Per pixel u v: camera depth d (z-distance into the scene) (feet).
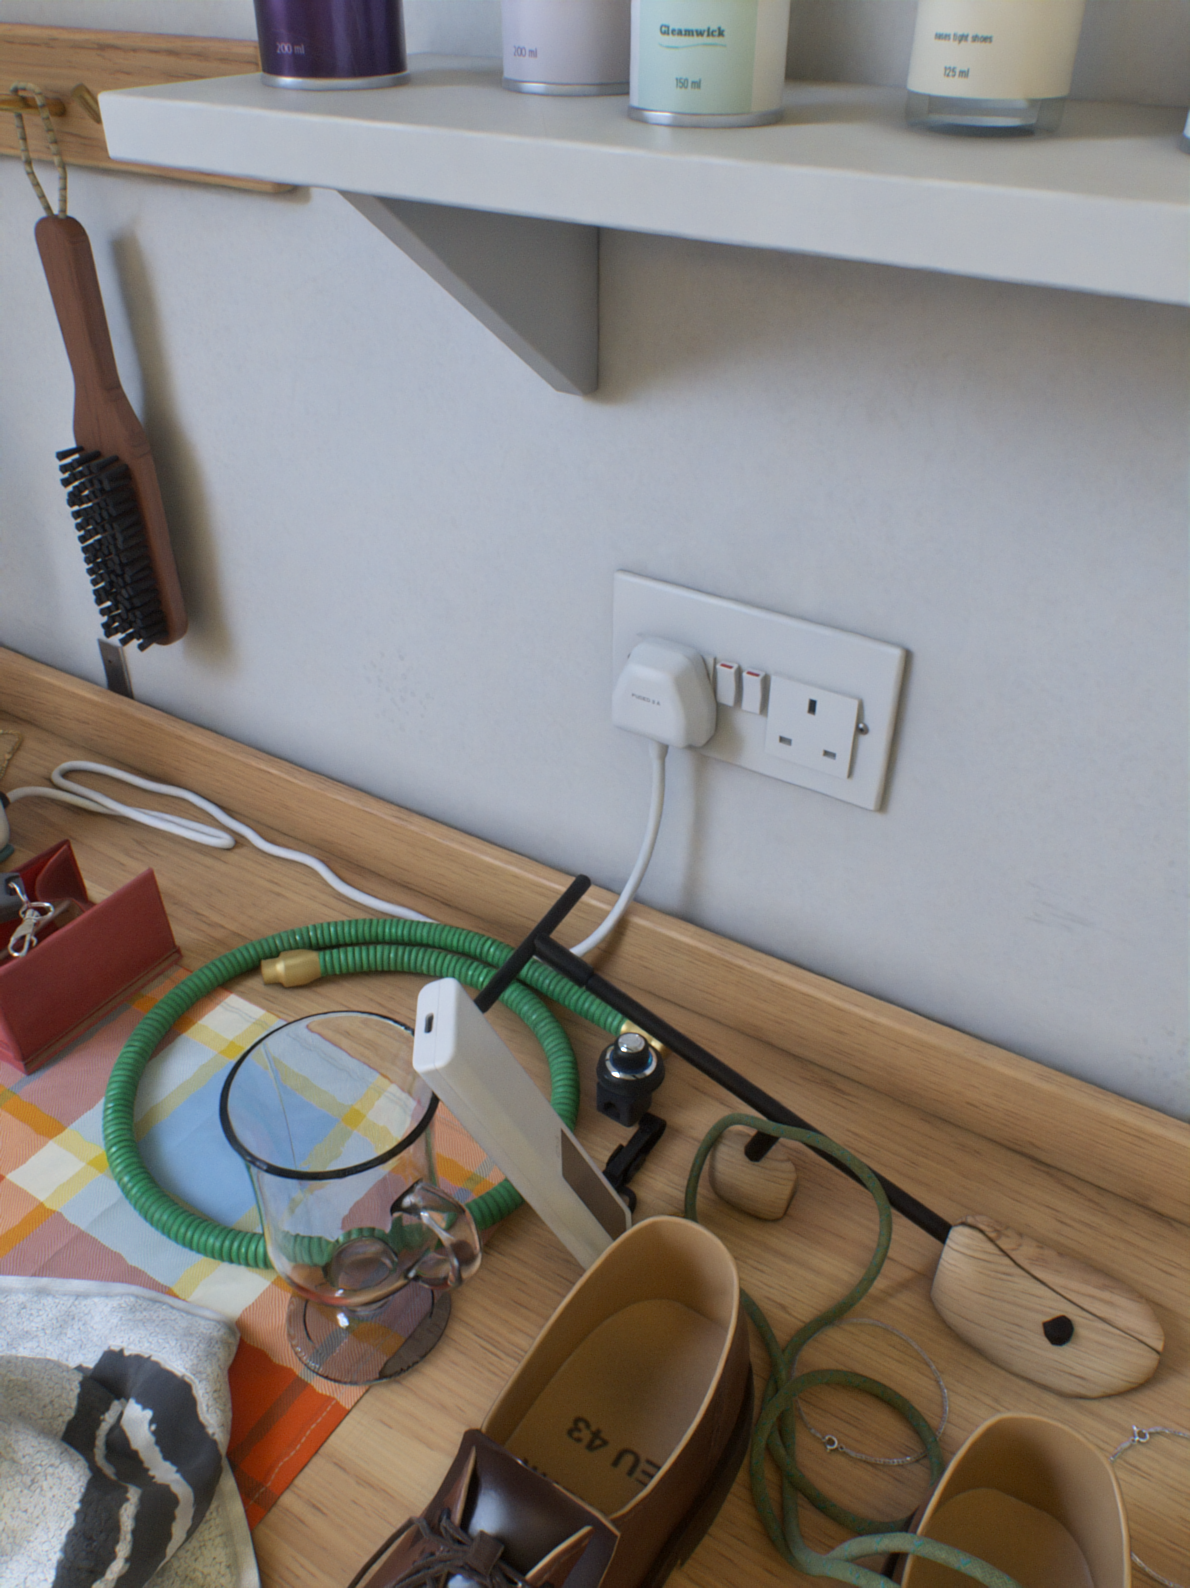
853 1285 1.804
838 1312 1.749
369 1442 1.615
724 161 1.010
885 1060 2.049
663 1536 1.413
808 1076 2.126
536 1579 1.229
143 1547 1.384
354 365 2.055
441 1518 1.296
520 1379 1.446
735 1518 1.542
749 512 1.798
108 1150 1.939
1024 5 1.022
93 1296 1.761
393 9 1.345
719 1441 1.474
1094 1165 1.922
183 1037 2.185
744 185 1.010
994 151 1.039
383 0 1.328
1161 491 1.487
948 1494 1.449
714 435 1.767
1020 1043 2.013
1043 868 1.829
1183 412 1.433
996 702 1.738
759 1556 1.507
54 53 1.998
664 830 2.202
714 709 1.956
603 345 1.790
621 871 2.313
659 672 1.896
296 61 1.334
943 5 1.048
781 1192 1.868
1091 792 1.729
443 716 2.364
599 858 2.328
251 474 2.316
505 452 1.978
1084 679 1.654
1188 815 1.670
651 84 1.138
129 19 1.952
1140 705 1.630
